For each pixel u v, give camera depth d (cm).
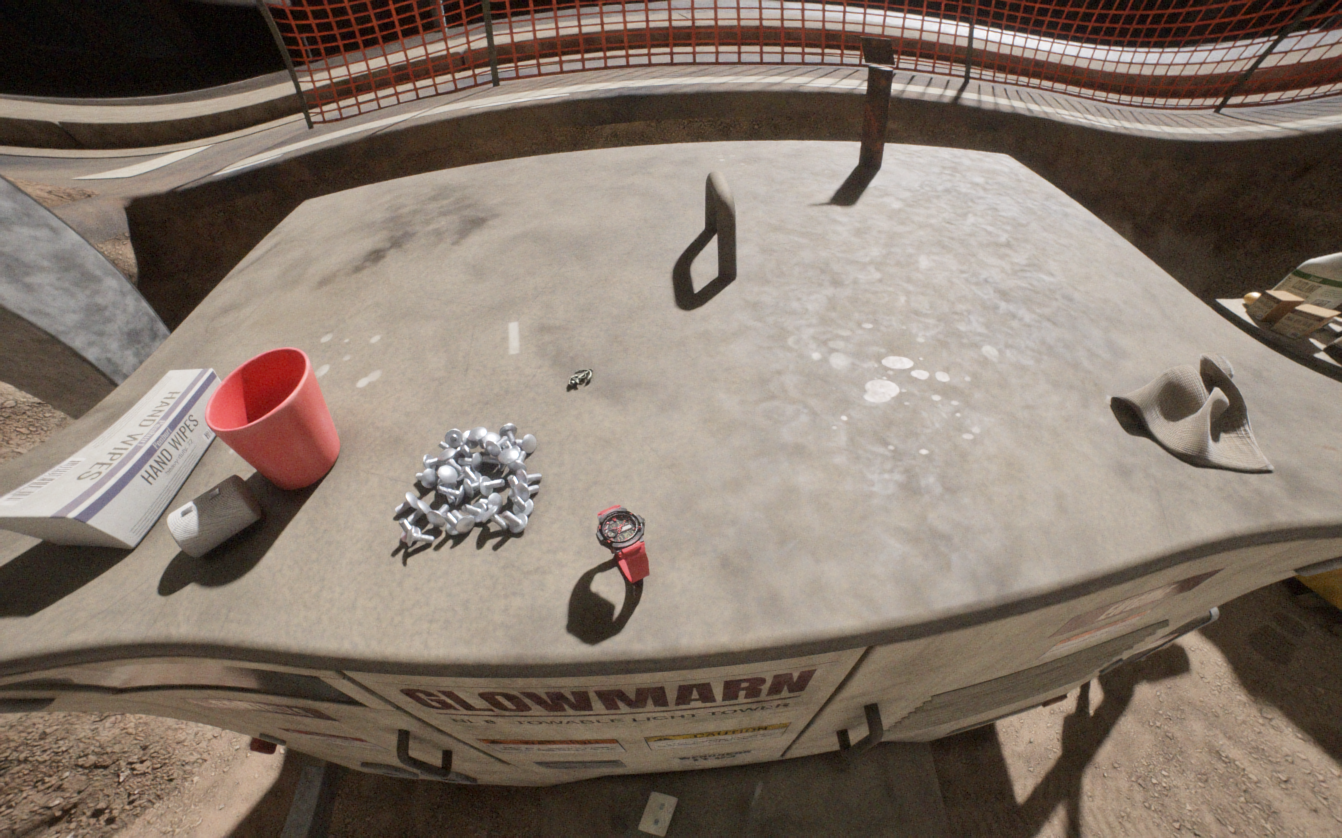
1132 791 118.1
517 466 41.4
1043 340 53.5
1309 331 149.6
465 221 79.4
